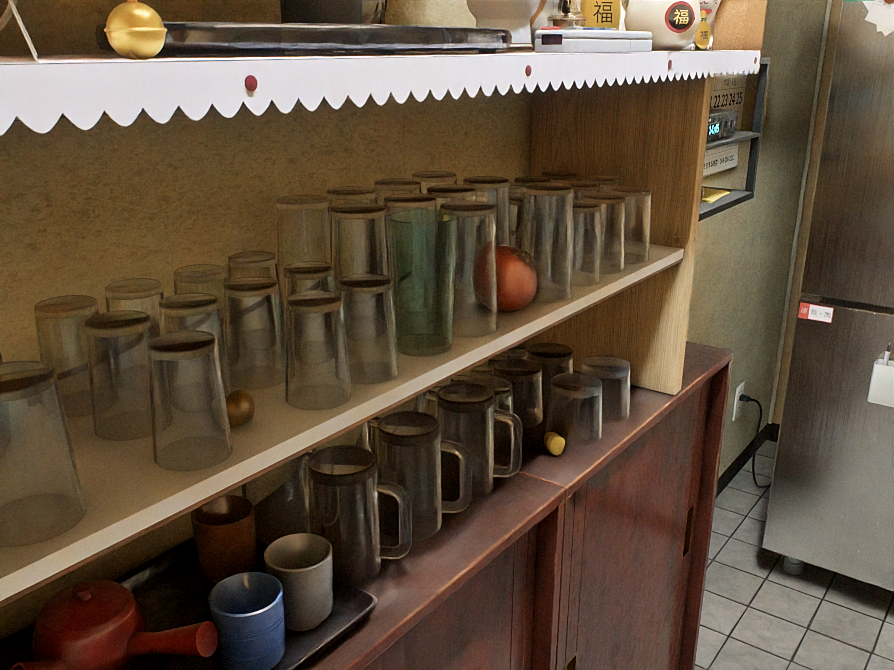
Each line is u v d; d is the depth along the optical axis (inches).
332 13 26.46
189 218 35.63
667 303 53.44
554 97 54.42
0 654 30.62
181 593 34.82
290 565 33.68
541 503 42.03
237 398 27.11
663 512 60.88
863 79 74.96
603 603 52.24
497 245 39.09
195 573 36.14
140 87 17.03
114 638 29.05
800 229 117.28
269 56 22.08
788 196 111.08
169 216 34.81
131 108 16.95
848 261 79.71
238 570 34.93
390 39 23.76
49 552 20.79
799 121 108.17
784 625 87.24
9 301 30.13
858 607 90.02
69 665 28.46
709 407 64.72
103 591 30.20
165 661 30.98
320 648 30.82
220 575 34.75
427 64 24.14
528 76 28.51
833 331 82.22
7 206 29.40
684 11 39.78
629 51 35.39
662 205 51.92
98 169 31.87
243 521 34.43
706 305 92.83
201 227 36.22
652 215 52.49
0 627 32.37
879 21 73.01
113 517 22.33
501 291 37.86
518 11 40.10
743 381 111.35
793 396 86.31
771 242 108.88
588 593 49.85
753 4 61.56
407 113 45.66
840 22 74.88
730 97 85.20
